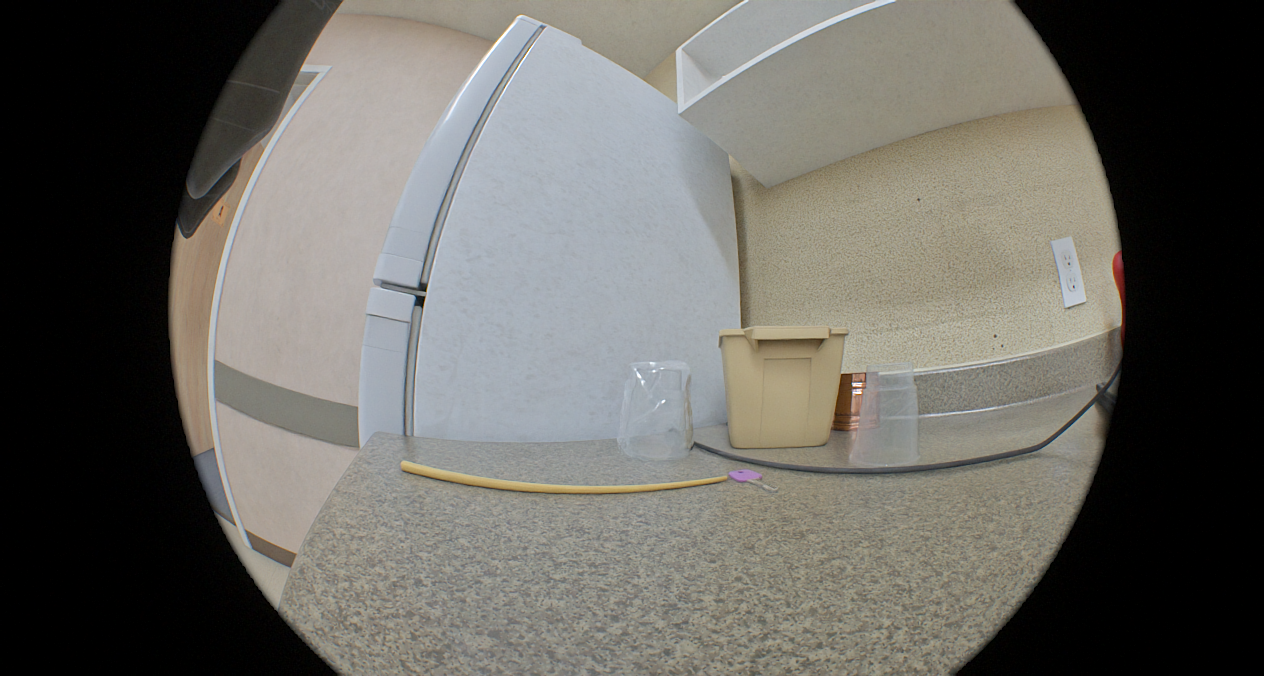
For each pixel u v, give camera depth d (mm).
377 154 663
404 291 225
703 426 463
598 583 72
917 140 341
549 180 344
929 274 336
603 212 394
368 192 652
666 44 1100
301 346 456
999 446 95
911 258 366
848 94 323
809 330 265
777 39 422
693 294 490
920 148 338
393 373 204
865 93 307
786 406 279
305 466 367
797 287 550
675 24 971
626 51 1154
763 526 115
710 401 482
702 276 514
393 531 63
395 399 201
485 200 287
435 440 199
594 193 388
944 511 68
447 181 258
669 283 457
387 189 703
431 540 70
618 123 439
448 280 254
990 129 190
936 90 221
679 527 121
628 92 469
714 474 206
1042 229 130
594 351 356
